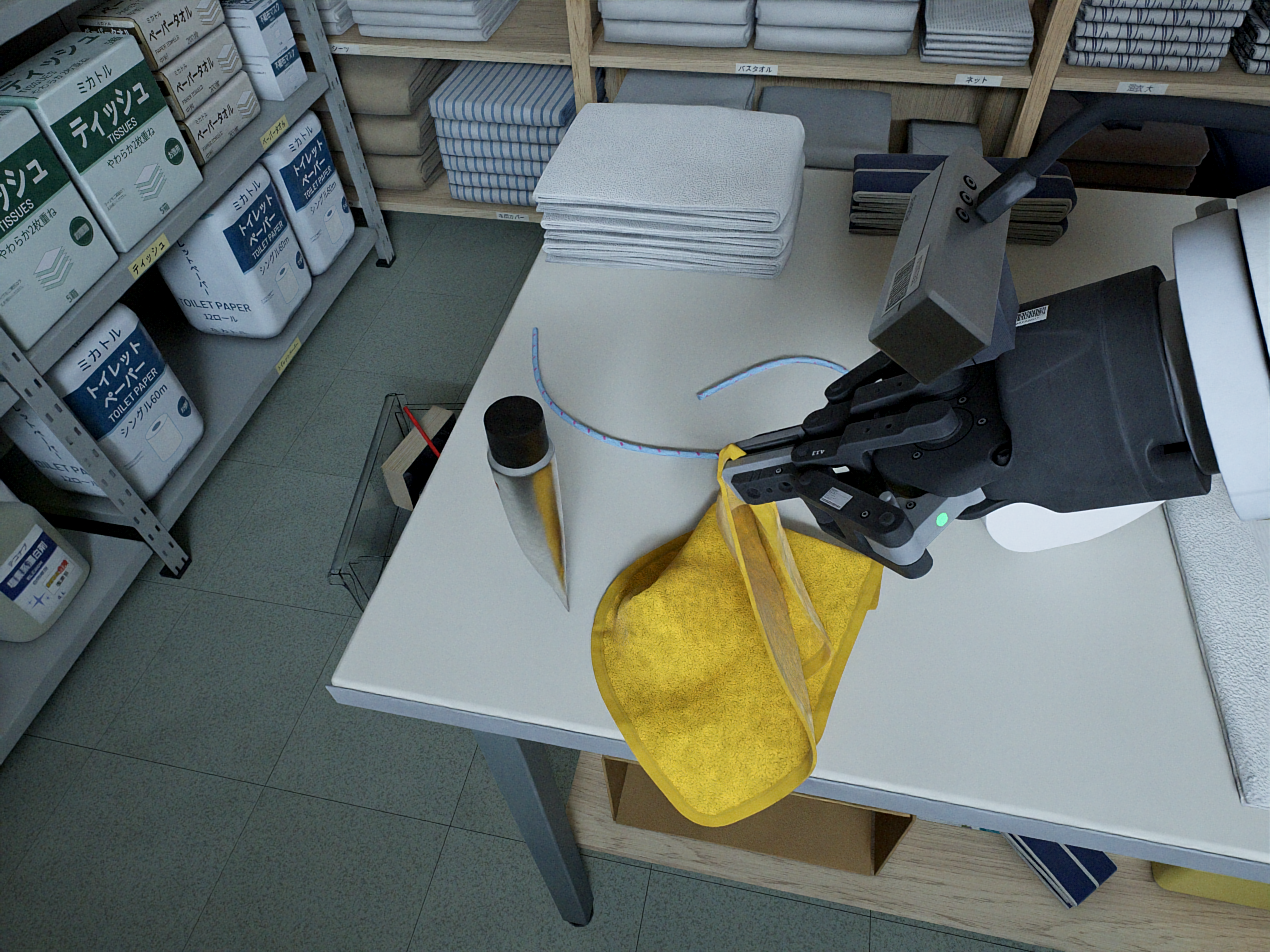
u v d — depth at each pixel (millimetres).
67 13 1580
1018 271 698
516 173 1961
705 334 660
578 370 638
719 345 651
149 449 1412
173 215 1379
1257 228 214
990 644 470
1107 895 883
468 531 539
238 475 1658
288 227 1718
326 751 1270
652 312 682
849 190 793
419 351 1888
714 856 925
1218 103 207
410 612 500
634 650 463
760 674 456
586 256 725
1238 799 409
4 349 1102
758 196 666
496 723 460
